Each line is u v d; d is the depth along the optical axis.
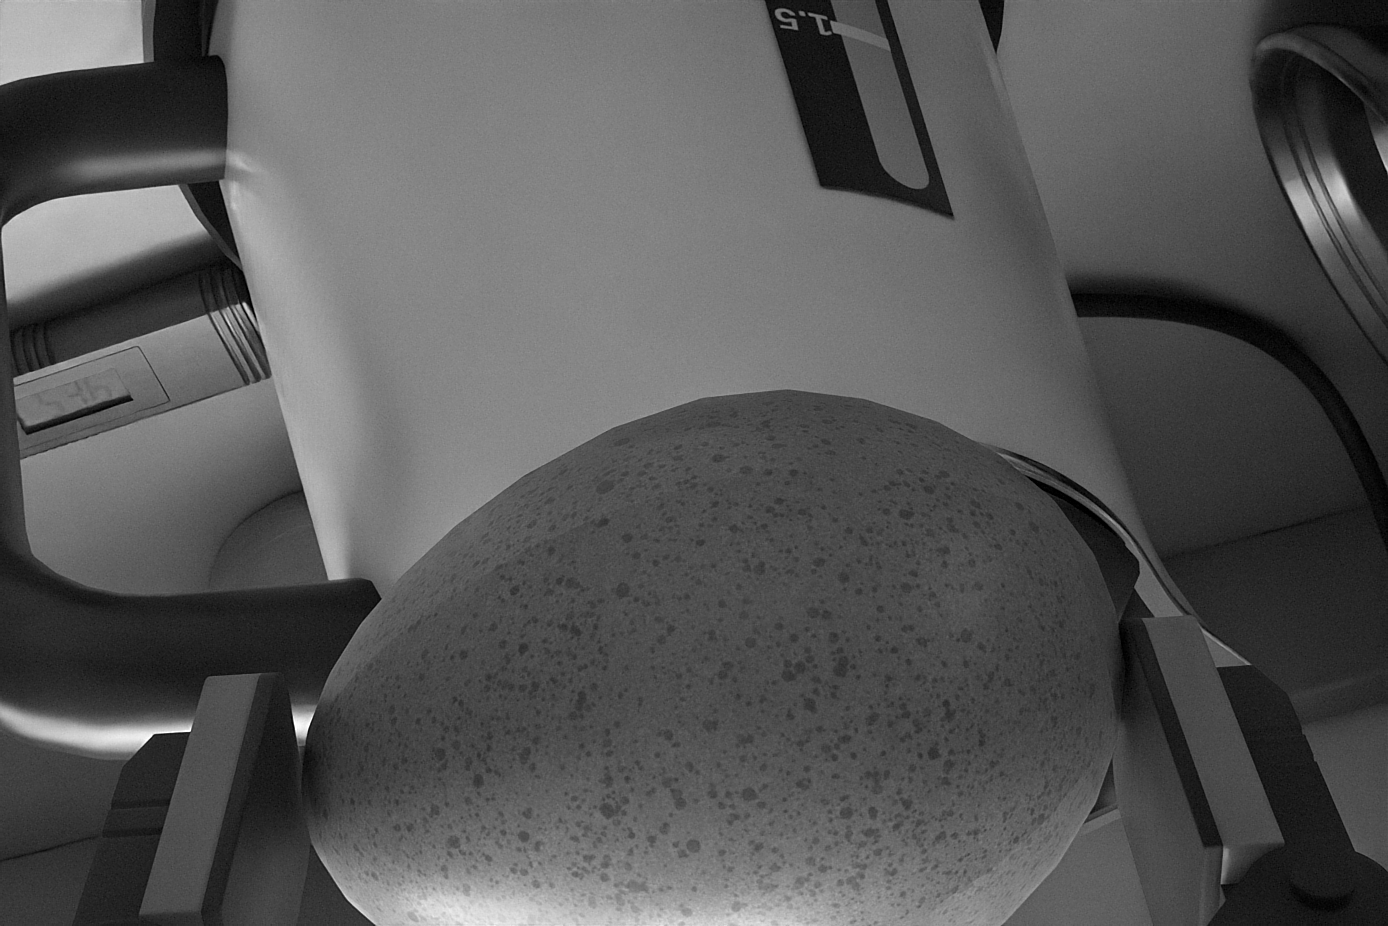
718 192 0.336
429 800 0.201
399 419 0.339
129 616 0.323
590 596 0.197
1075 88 0.540
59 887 0.638
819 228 0.334
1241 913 0.177
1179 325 0.600
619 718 0.193
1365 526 0.658
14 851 0.647
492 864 0.199
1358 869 0.181
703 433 0.206
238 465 0.567
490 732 0.197
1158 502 0.646
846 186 0.341
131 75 0.422
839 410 0.210
